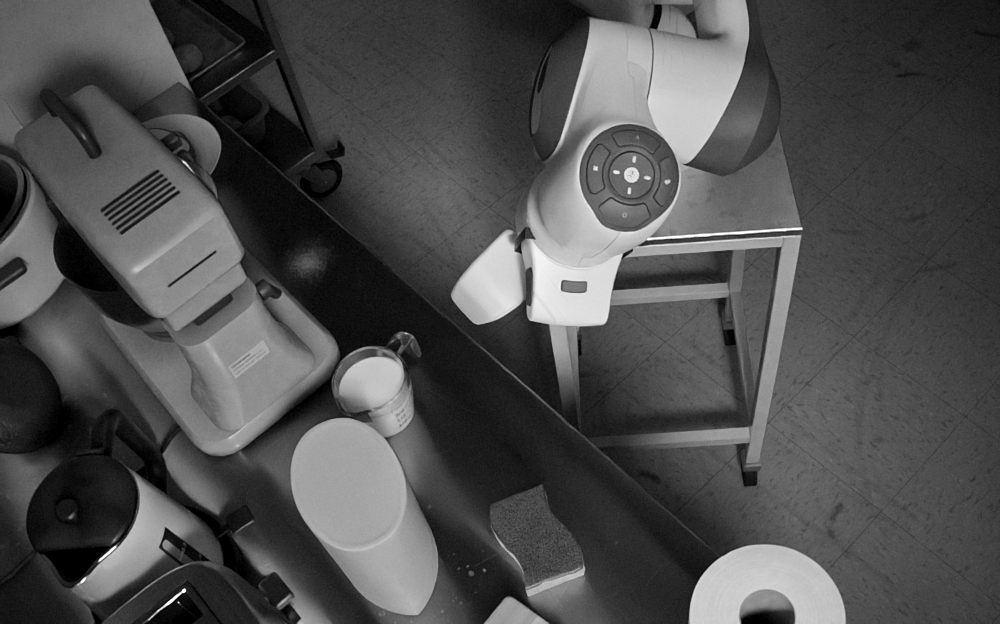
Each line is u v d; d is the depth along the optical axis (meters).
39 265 1.312
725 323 2.170
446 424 1.175
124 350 1.268
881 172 2.463
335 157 2.587
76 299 1.372
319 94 2.923
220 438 1.167
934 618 1.828
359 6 3.143
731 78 0.704
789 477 2.041
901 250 2.320
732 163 0.730
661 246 1.408
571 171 0.660
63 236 1.186
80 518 0.914
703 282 2.349
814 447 2.070
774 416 2.125
